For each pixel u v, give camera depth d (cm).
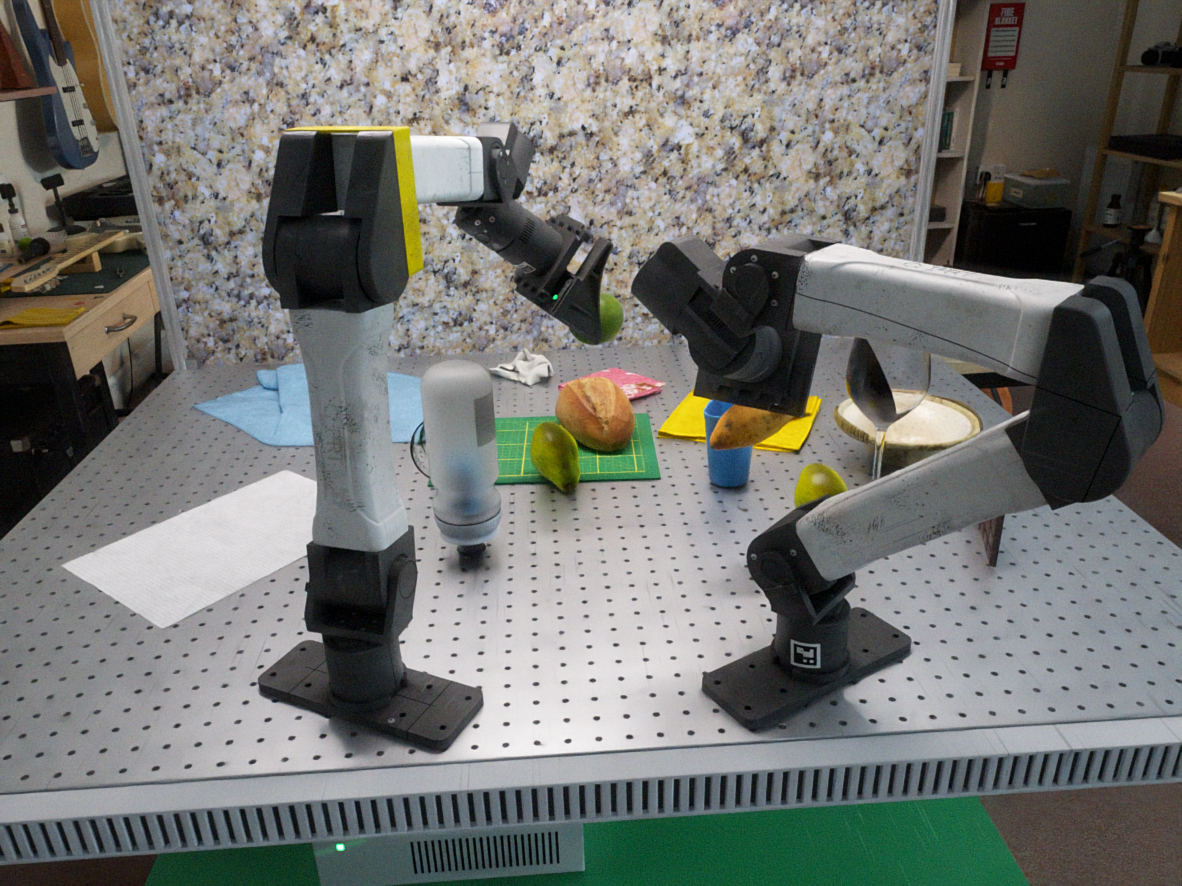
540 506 113.6
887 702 79.6
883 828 145.5
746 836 144.7
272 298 161.0
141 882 167.9
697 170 156.6
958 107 457.2
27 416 245.9
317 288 68.9
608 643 88.1
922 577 97.1
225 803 71.5
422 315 164.0
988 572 97.7
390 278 69.2
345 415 71.4
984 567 98.6
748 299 70.4
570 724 78.1
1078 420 57.1
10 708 81.8
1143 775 76.8
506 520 110.6
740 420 92.2
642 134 153.5
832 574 74.8
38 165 329.2
